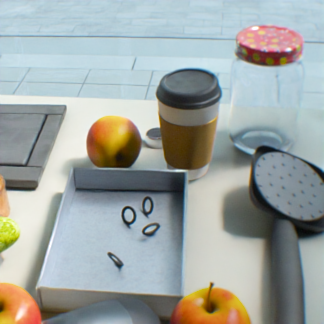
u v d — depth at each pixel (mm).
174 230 578
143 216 600
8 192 662
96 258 558
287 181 577
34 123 749
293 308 457
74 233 590
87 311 438
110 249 566
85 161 696
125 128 641
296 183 578
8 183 662
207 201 615
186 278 530
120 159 643
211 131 609
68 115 786
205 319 423
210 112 593
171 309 485
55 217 619
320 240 549
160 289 518
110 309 443
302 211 556
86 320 430
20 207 639
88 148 656
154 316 455
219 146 693
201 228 582
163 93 598
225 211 599
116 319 436
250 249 551
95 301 496
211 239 568
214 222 587
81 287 530
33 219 620
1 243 549
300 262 503
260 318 483
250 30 638
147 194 628
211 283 431
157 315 492
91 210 616
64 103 813
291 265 494
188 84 601
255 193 576
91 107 797
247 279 521
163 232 578
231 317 421
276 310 465
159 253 555
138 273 537
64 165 694
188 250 559
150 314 454
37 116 762
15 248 587
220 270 533
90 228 594
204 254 552
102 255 561
